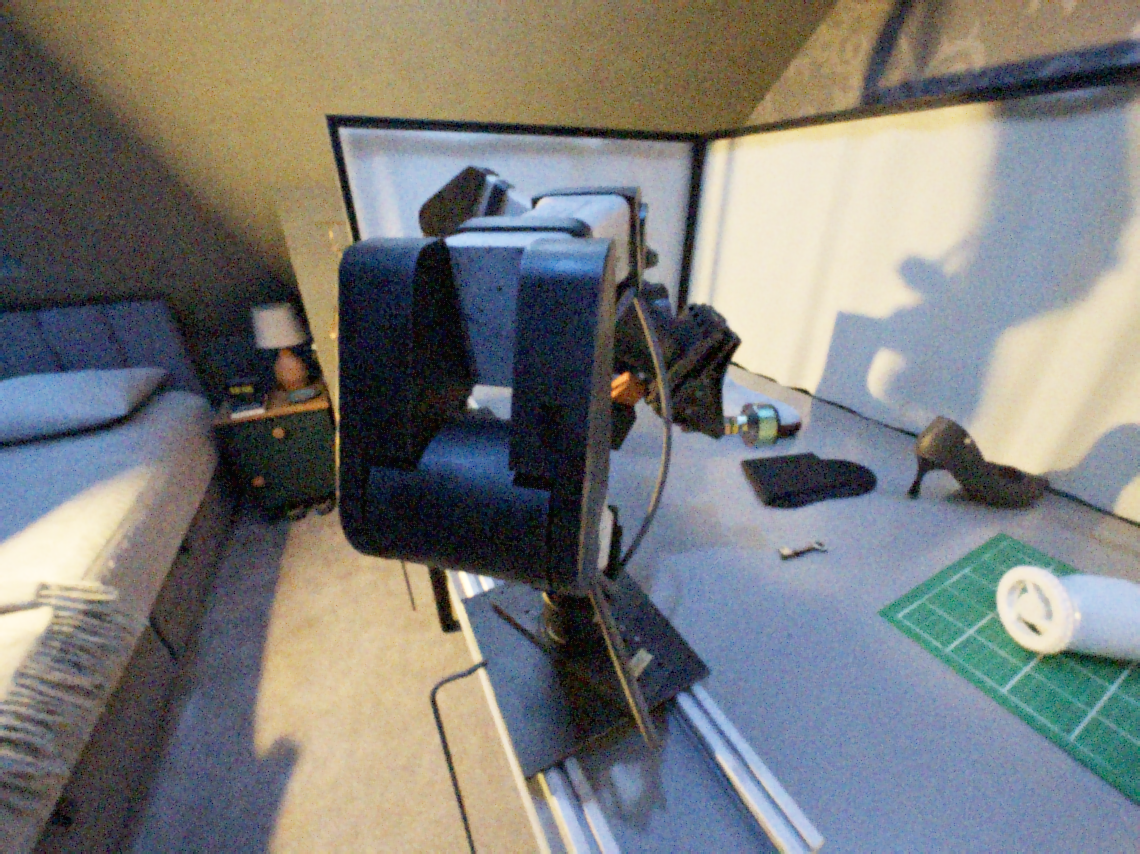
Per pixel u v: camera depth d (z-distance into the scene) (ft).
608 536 1.211
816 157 3.107
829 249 3.182
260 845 3.233
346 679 4.369
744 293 3.961
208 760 3.737
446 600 4.599
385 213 3.113
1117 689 1.400
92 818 2.963
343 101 4.086
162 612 4.270
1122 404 2.099
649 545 2.040
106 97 3.511
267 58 3.574
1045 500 2.285
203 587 5.176
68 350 5.478
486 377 0.598
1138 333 1.988
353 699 4.192
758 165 3.525
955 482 2.441
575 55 4.278
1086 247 2.078
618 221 0.884
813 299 3.358
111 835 3.087
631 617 1.554
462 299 0.543
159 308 5.679
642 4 3.985
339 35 3.562
